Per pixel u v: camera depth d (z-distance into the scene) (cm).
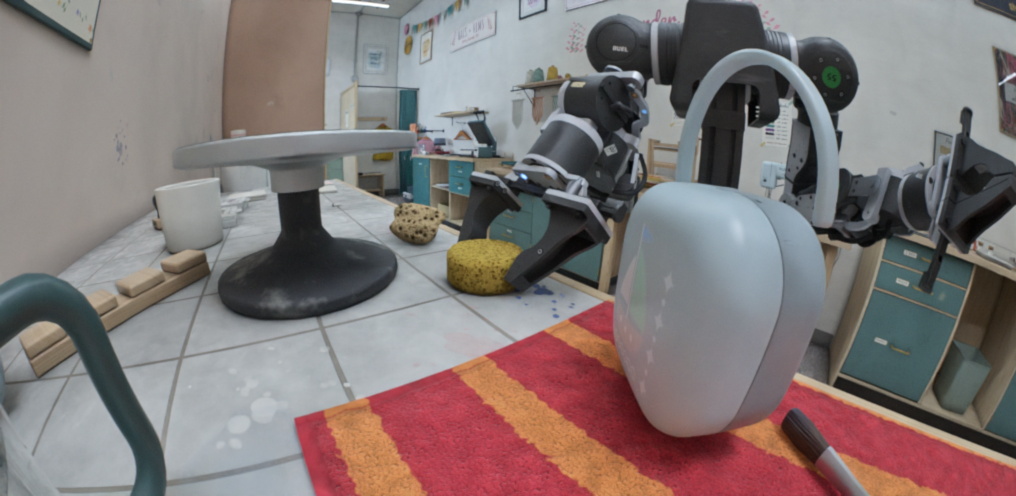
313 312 20.4
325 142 16.8
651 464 10.0
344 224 45.8
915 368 63.8
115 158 36.6
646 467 9.9
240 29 156.1
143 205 51.6
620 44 39.6
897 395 70.5
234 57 160.5
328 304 21.0
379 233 41.7
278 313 19.3
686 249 8.9
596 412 13.1
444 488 9.3
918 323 65.6
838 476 5.9
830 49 22.8
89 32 18.1
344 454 10.2
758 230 7.6
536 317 22.5
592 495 9.0
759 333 7.3
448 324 21.2
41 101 11.6
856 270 123.9
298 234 24.4
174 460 7.5
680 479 9.1
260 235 39.1
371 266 25.9
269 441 10.3
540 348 18.1
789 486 7.2
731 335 7.5
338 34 510.1
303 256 23.8
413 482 9.4
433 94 496.1
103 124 30.4
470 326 21.1
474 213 31.6
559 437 11.8
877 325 85.9
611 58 40.8
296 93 196.5
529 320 22.0
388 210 55.9
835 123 28.3
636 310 12.3
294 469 9.3
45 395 5.3
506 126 370.0
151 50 46.6
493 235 329.4
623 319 13.9
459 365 16.4
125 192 41.8
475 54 394.6
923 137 73.9
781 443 9.3
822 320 144.1
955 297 47.2
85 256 24.9
